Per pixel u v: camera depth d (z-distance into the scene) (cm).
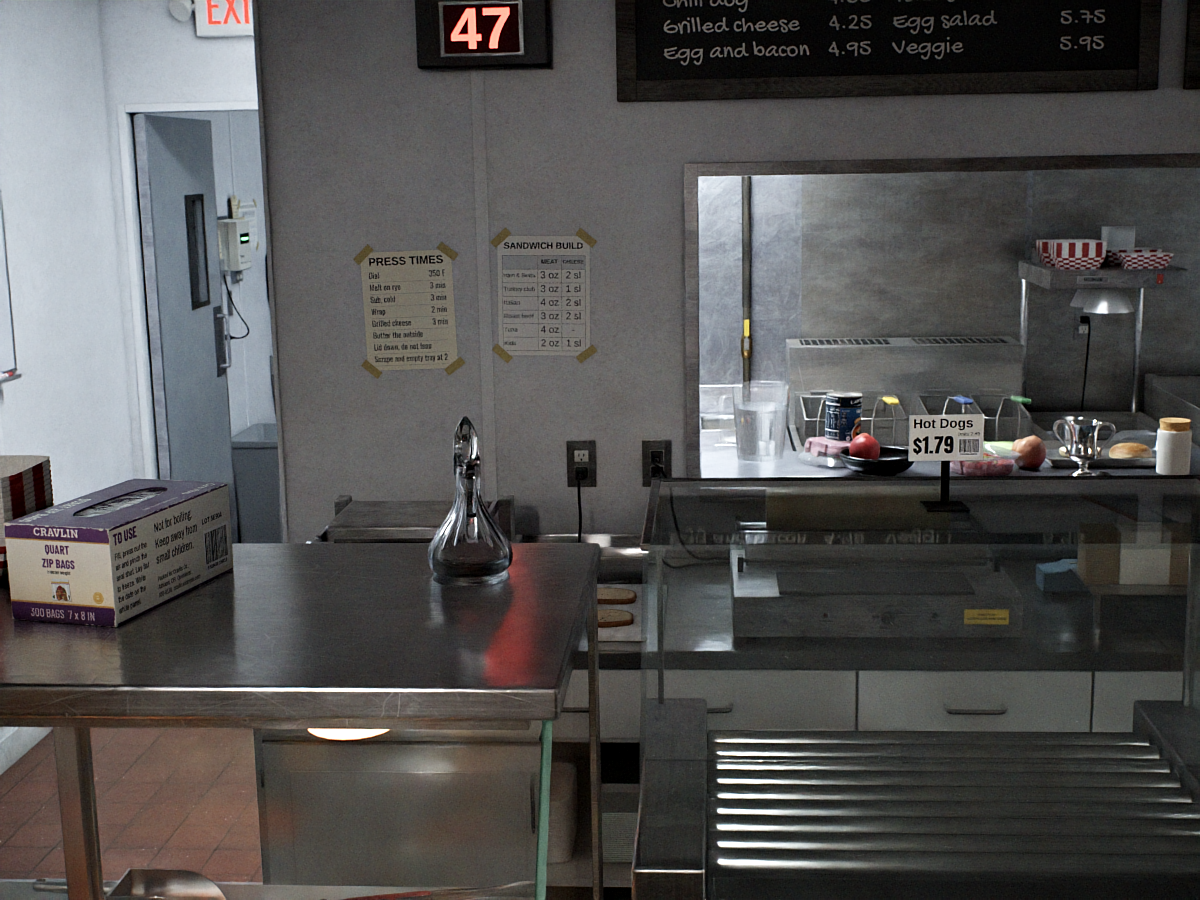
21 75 504.1
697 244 359.3
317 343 370.7
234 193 728.0
